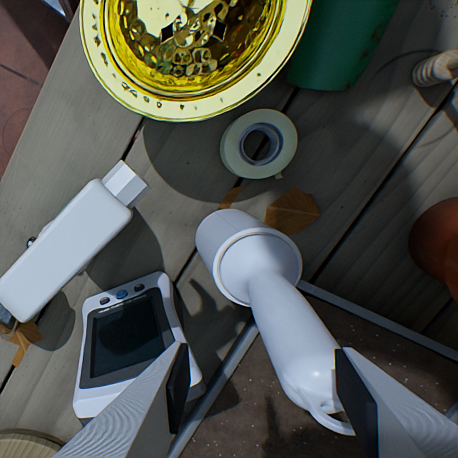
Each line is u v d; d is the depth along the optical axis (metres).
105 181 0.169
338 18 0.307
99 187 0.164
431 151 0.317
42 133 0.379
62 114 0.371
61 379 0.427
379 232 0.336
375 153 0.325
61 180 0.384
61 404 0.433
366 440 0.085
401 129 0.318
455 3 0.295
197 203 0.362
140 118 0.358
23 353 0.431
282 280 0.216
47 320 0.417
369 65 0.314
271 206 0.349
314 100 0.326
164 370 0.106
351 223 0.339
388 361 0.318
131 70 0.264
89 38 0.265
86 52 0.266
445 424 0.069
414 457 0.065
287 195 0.345
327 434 0.339
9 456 0.433
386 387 0.085
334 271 0.349
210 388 0.372
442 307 0.342
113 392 0.250
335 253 0.348
